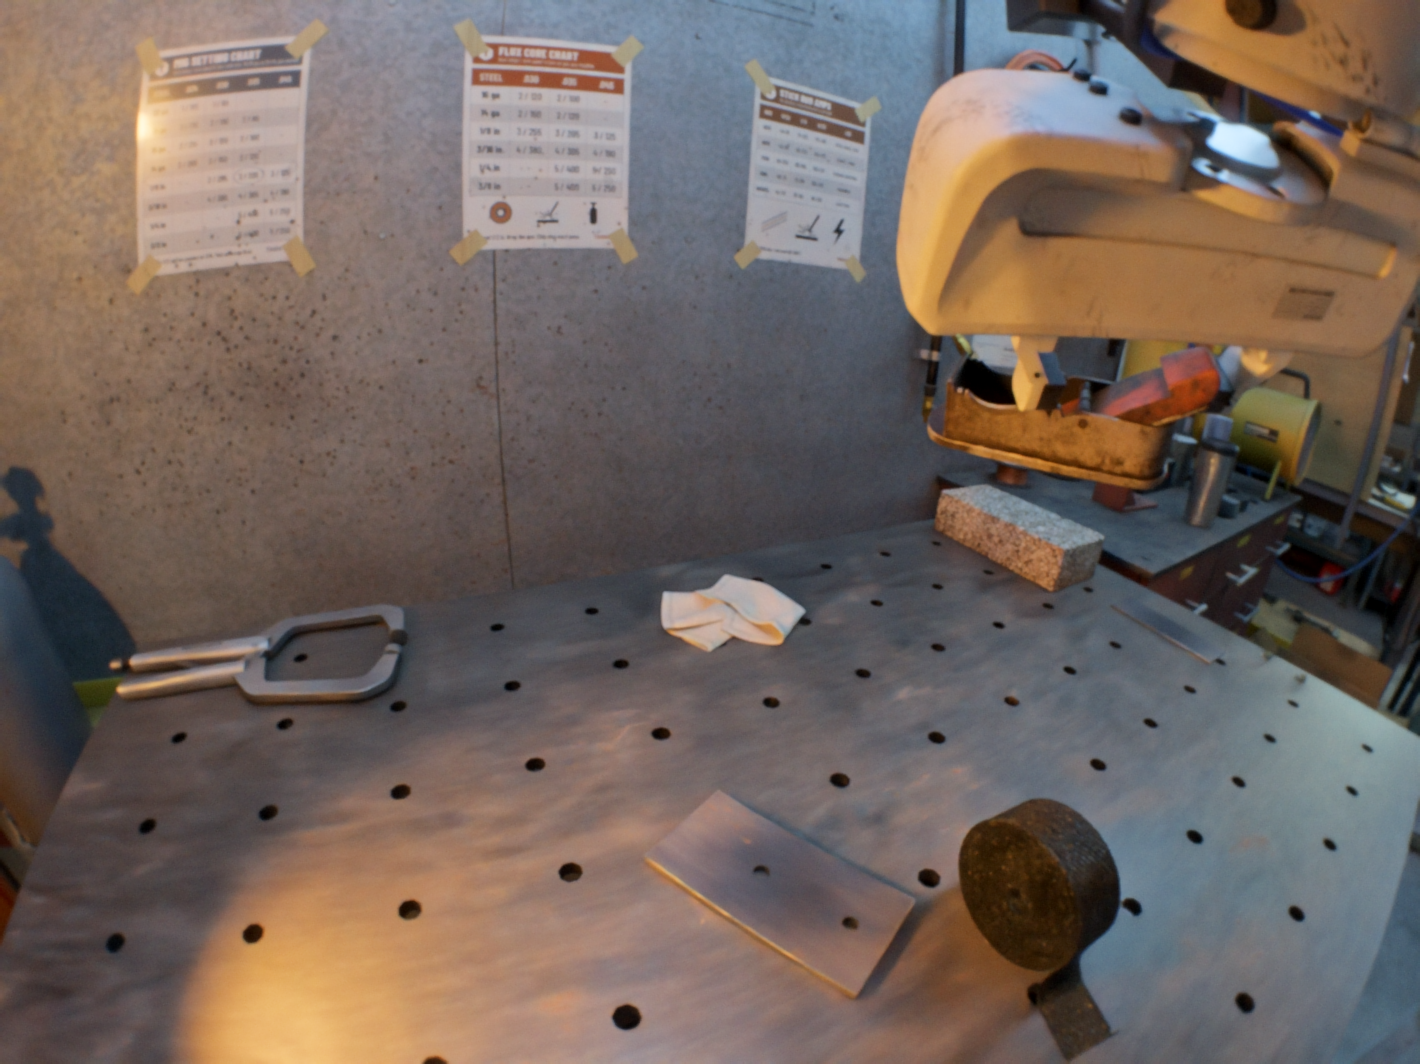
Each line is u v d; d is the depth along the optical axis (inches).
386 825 13.22
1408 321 6.24
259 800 12.98
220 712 15.79
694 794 15.51
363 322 24.93
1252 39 2.79
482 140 24.14
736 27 26.79
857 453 41.48
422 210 24.25
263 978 8.49
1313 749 15.40
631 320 31.00
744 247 32.17
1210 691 19.43
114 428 20.38
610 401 32.18
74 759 18.06
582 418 31.82
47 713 16.85
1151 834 13.36
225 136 18.53
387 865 12.09
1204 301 5.70
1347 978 7.36
